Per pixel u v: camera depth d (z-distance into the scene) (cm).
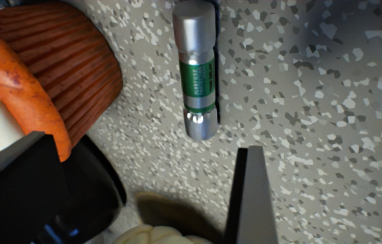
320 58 9.3
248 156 5.9
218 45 11.3
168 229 20.4
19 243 6.4
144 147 19.7
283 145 12.2
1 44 12.1
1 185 5.8
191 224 22.0
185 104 12.3
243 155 6.1
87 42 14.6
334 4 8.2
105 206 24.5
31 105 12.4
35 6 15.1
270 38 9.9
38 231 6.9
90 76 14.6
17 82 12.1
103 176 24.1
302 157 12.0
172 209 22.5
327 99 9.9
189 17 9.7
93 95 15.0
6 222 6.0
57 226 22.8
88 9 14.9
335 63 9.1
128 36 14.2
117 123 20.1
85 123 15.3
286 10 9.1
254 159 5.9
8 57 12.0
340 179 11.5
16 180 6.2
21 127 13.0
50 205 7.2
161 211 24.0
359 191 11.3
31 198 6.6
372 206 11.3
